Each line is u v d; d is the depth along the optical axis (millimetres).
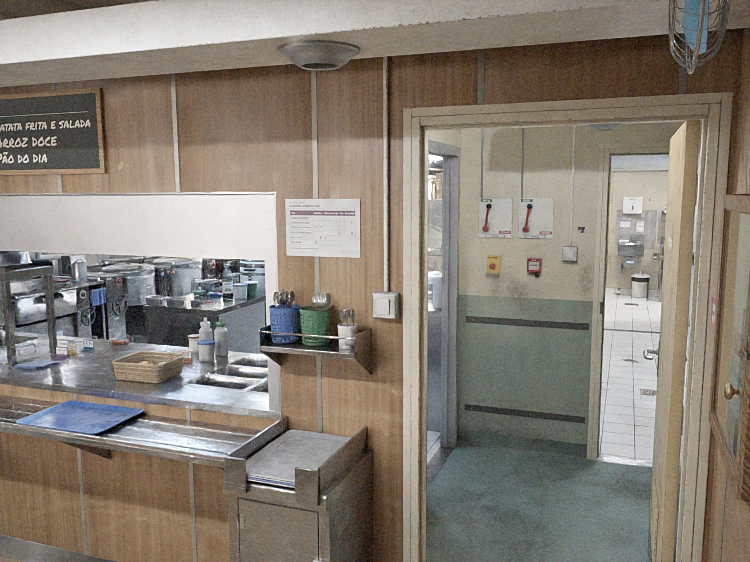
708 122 1957
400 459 2456
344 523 2261
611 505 3745
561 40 1568
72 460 3033
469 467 4268
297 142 2433
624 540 3372
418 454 2421
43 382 3030
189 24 1599
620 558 3208
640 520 3574
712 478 2088
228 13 1559
